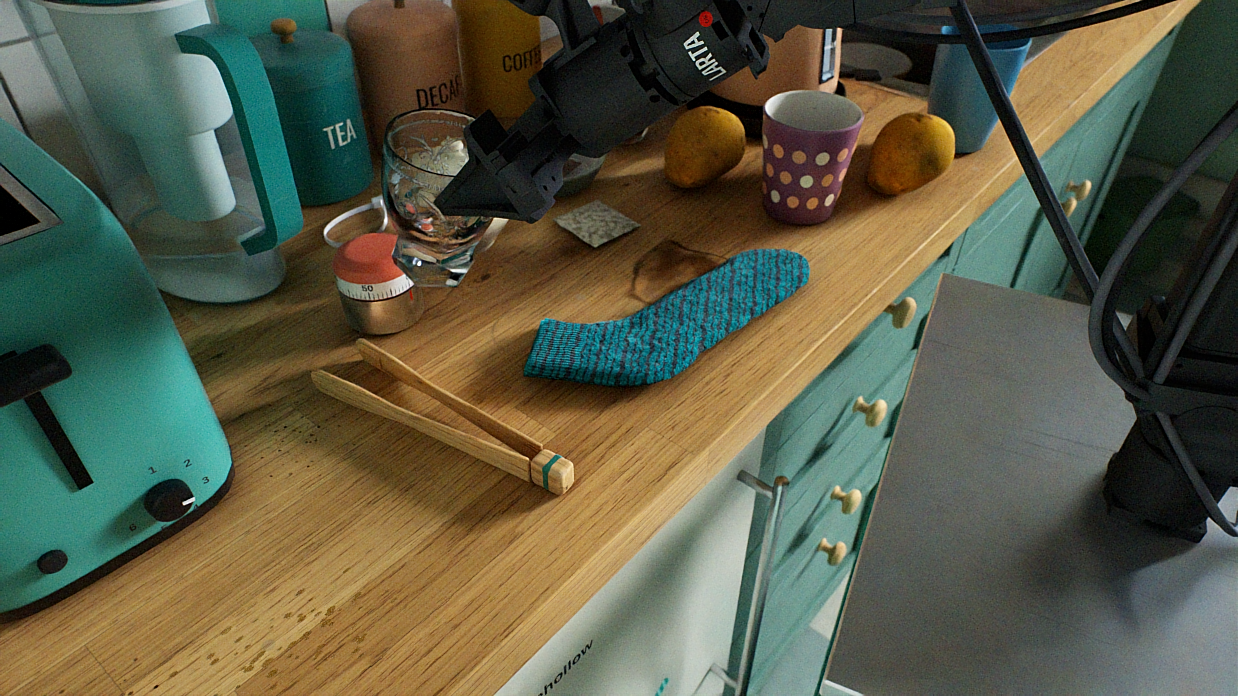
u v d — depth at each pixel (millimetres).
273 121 582
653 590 668
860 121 738
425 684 446
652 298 706
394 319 657
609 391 618
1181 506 539
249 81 557
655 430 588
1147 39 1186
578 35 468
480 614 477
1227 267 446
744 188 847
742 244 769
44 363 389
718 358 648
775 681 1424
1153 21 1212
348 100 779
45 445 429
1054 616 512
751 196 835
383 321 654
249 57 554
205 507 518
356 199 823
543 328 647
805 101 790
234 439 579
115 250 431
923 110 988
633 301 702
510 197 454
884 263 748
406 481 551
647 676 748
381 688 444
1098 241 2313
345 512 532
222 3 810
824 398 878
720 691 980
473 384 623
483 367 637
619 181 856
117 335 434
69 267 410
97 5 533
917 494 582
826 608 1531
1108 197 2255
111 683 446
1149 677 483
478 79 938
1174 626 508
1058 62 1099
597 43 455
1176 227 2249
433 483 550
